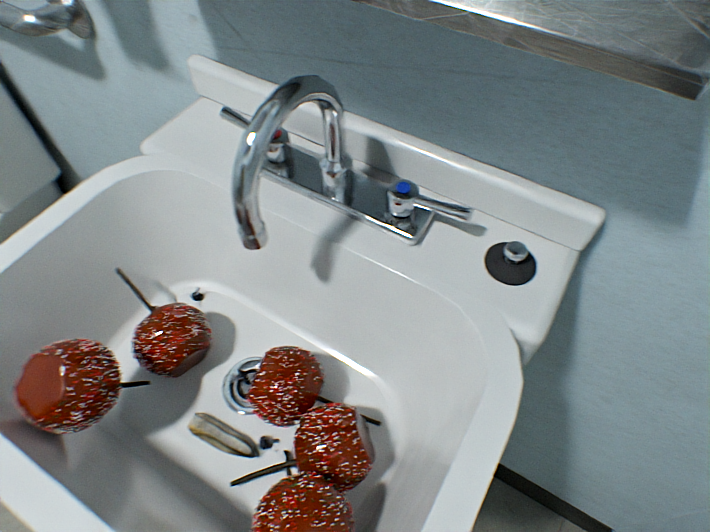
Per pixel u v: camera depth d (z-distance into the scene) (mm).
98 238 503
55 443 386
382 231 450
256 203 345
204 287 588
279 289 539
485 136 426
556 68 348
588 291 499
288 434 485
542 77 359
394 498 407
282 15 449
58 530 311
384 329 481
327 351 538
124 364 531
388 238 451
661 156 354
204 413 489
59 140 1033
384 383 513
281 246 495
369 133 470
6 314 445
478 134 428
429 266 432
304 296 522
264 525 345
